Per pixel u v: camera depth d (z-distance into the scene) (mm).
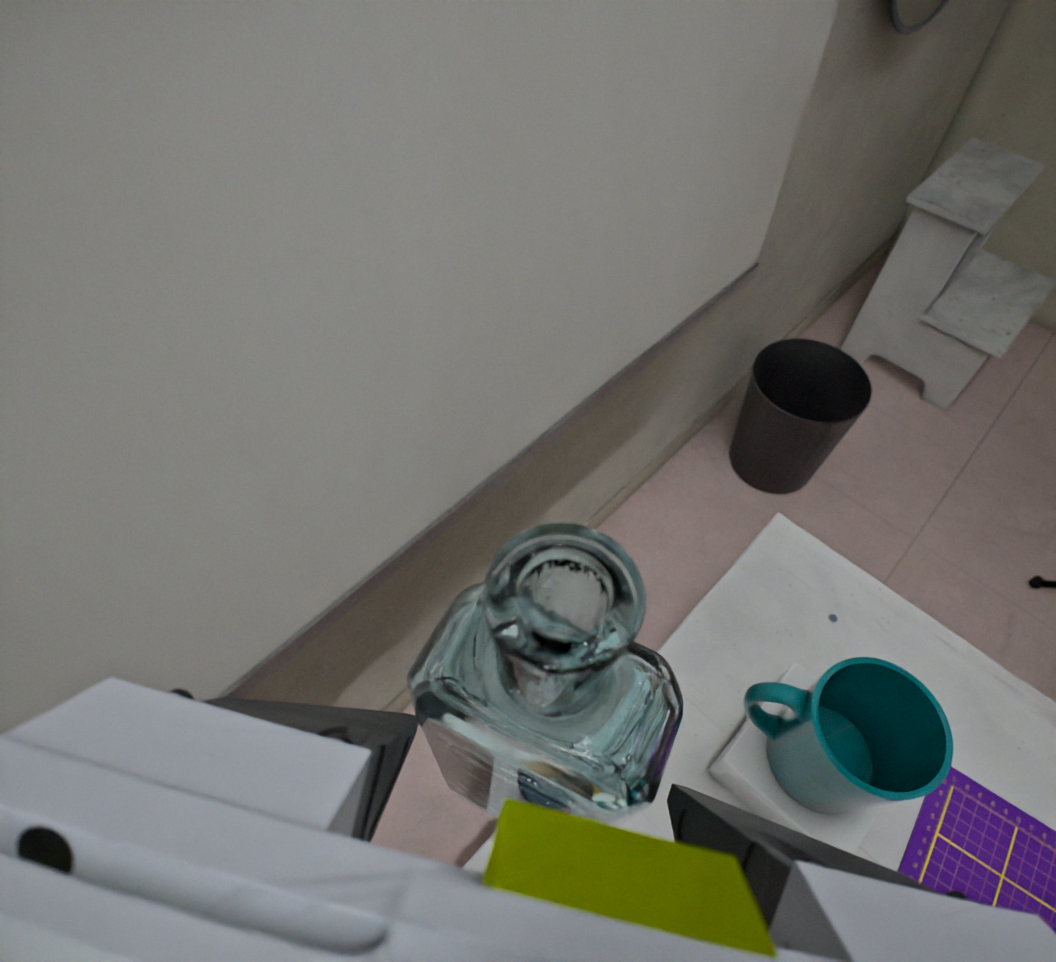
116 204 255
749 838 106
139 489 346
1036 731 479
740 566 567
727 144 606
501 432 615
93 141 236
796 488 1487
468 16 323
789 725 384
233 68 257
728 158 625
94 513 333
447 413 527
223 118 266
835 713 436
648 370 1130
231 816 68
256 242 312
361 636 916
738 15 494
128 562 370
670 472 1543
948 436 1605
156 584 397
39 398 278
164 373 317
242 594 467
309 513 470
